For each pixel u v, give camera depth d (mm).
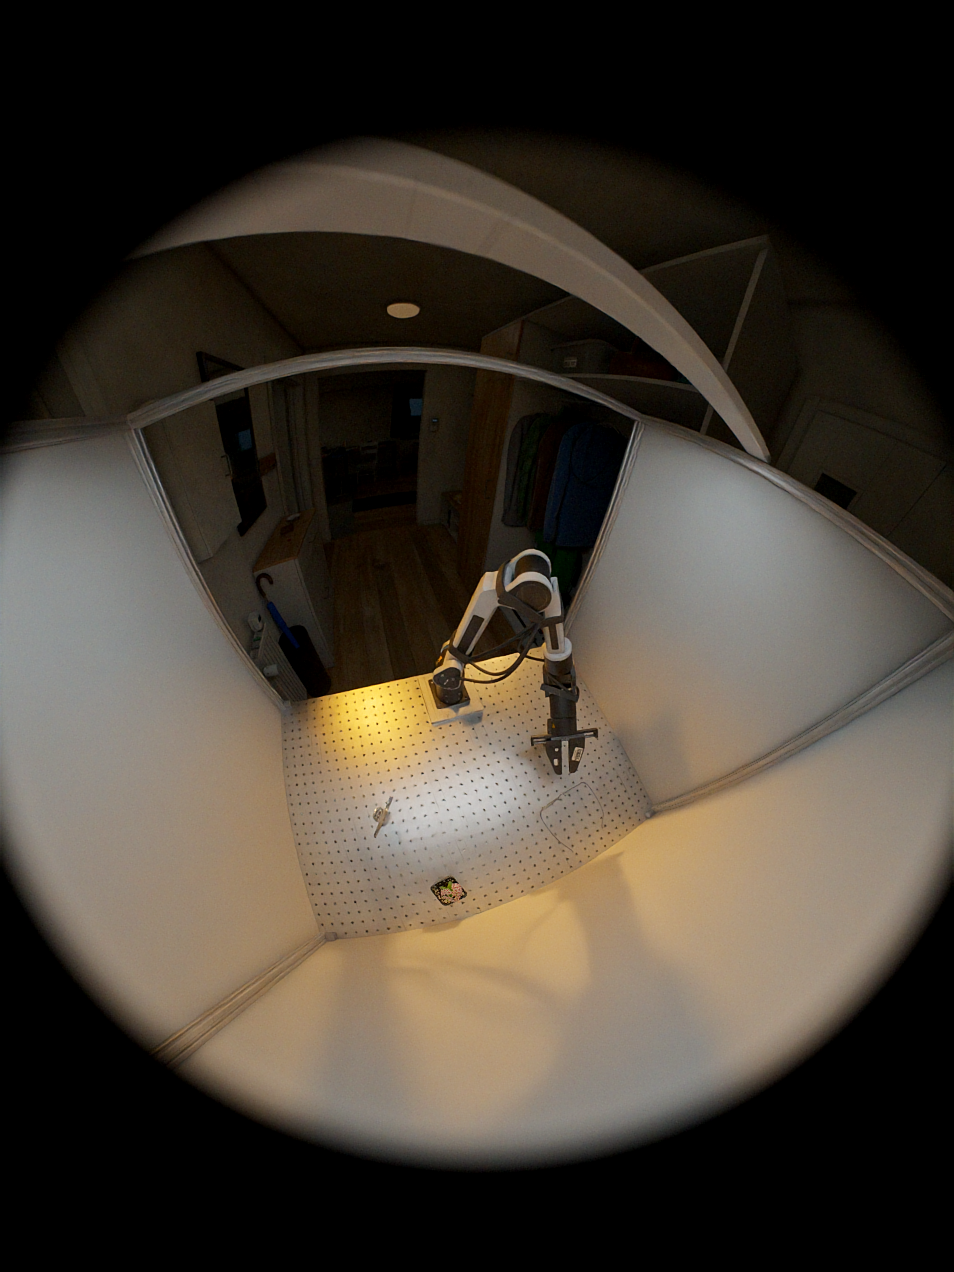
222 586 664
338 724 603
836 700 127
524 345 711
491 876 410
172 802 124
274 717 531
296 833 389
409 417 4512
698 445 256
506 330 702
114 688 88
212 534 490
